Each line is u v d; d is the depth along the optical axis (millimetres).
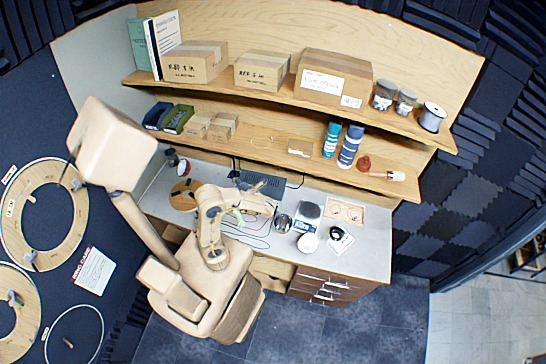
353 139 853
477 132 736
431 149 924
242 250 957
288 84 808
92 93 723
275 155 1006
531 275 1762
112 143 340
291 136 1089
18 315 446
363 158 950
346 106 715
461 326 1549
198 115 1080
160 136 1056
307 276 1248
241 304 1127
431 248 1441
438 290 1699
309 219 1194
